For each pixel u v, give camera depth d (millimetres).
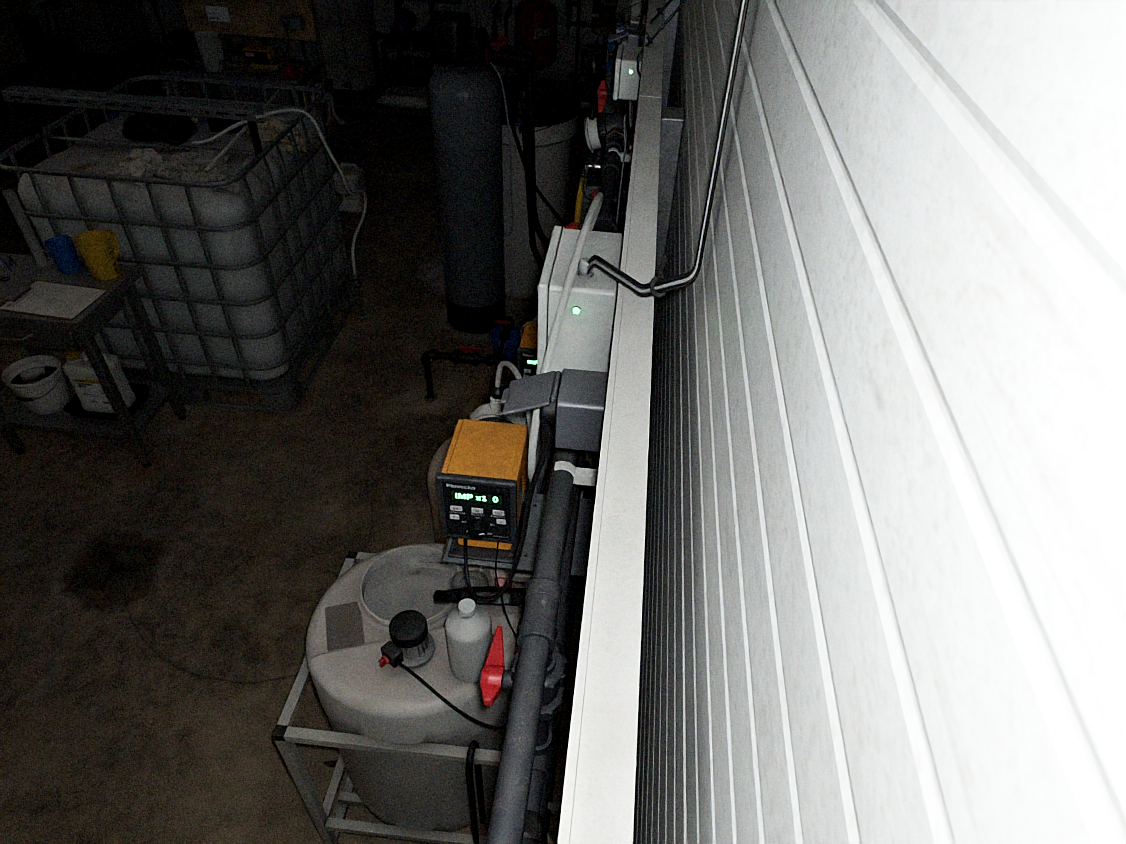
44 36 7920
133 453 3434
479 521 1288
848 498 232
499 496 1243
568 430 788
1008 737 133
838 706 222
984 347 156
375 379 3912
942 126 189
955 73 185
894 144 223
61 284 2979
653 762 725
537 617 823
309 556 3041
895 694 183
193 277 3225
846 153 273
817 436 274
